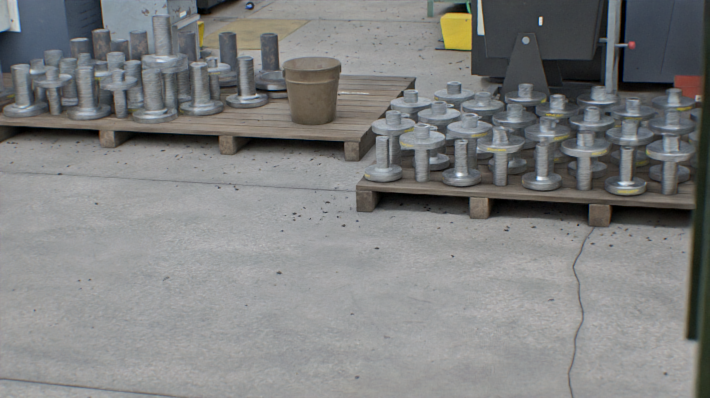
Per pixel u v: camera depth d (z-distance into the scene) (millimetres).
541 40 5377
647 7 6203
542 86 5385
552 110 5025
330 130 5482
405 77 6395
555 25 5333
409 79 6366
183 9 6959
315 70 5454
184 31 6566
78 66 6082
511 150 4563
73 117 5780
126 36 6860
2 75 6698
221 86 6224
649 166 4845
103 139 5694
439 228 4559
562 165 4891
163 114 5723
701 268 1110
